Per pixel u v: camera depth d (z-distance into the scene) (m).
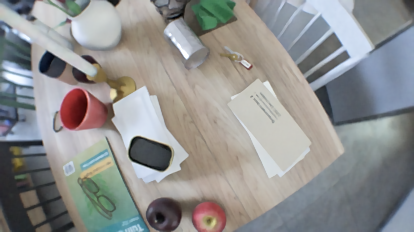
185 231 0.363
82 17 0.278
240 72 0.416
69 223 0.424
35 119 1.150
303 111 0.404
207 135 0.395
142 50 0.424
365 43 0.307
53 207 1.045
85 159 0.379
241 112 0.398
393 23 1.352
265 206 0.373
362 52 0.329
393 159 1.118
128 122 0.349
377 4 1.386
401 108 0.520
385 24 1.338
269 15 0.767
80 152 0.386
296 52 0.968
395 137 1.147
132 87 0.403
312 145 0.392
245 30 0.434
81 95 0.343
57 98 0.406
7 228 0.547
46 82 0.414
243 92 0.404
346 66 0.398
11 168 0.315
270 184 0.380
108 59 0.421
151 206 0.300
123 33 0.433
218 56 0.421
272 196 0.376
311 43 0.859
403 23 1.370
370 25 1.318
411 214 0.779
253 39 0.430
